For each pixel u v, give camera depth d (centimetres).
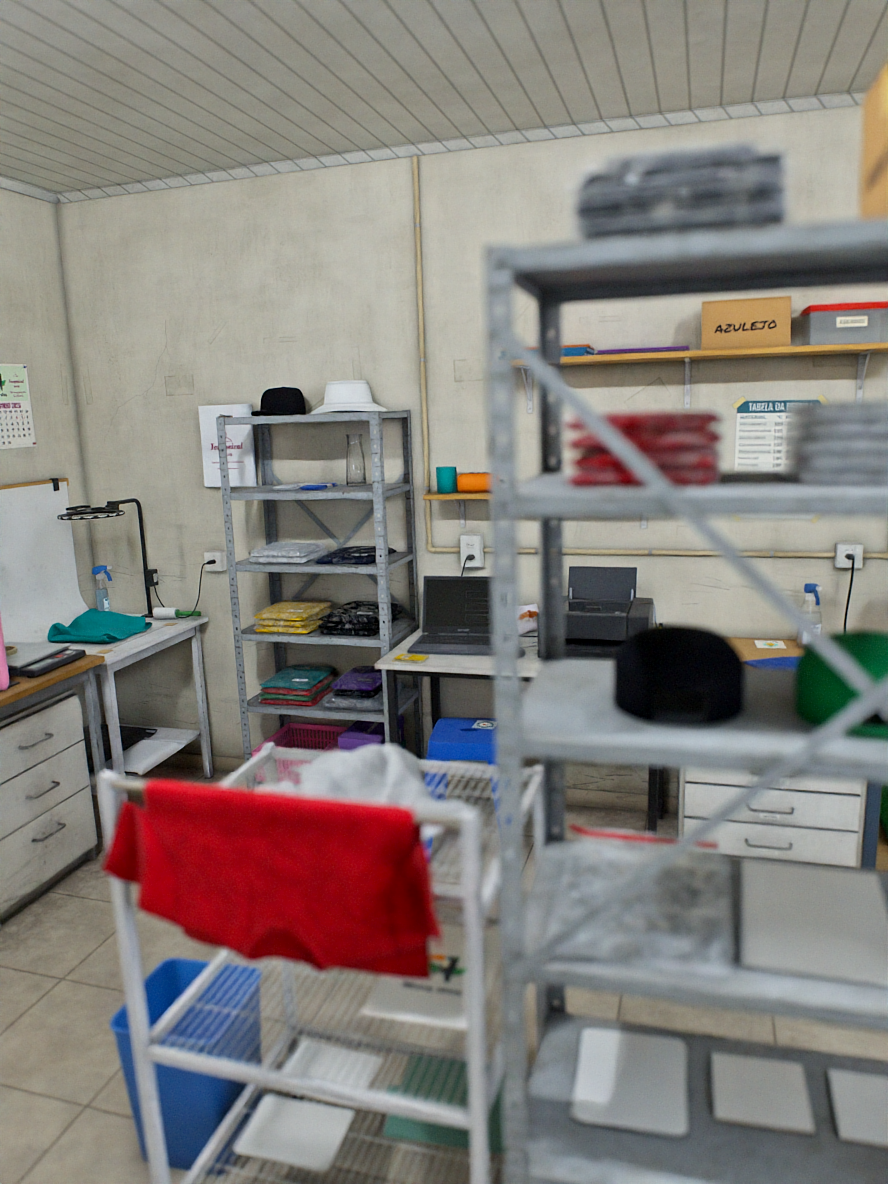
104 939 273.9
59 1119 201.4
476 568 350.5
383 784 164.1
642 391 318.6
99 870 317.1
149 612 390.9
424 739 372.3
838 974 115.6
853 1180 124.4
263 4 206.8
